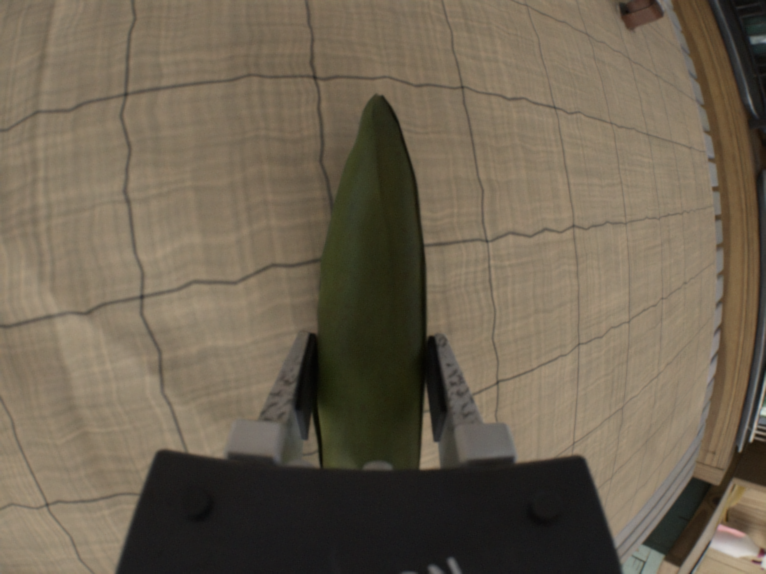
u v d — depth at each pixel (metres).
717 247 0.396
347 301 0.107
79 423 0.095
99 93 0.090
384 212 0.110
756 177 0.375
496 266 0.169
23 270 0.083
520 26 0.170
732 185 0.384
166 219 0.107
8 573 0.068
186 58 0.102
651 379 0.270
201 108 0.108
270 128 0.119
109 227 0.098
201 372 0.116
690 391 0.345
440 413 0.096
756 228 0.362
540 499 0.055
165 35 0.097
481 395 0.172
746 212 0.373
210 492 0.055
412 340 0.111
